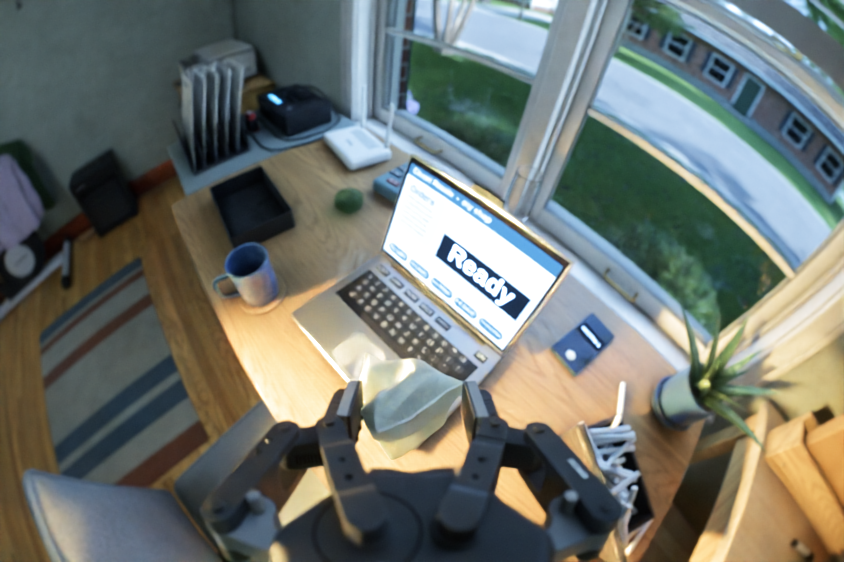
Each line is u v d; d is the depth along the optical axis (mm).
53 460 721
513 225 453
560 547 76
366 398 177
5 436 629
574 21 447
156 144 1626
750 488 329
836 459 225
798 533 253
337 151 843
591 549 80
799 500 290
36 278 1113
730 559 260
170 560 337
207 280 584
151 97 1381
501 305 514
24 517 465
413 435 172
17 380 828
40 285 1187
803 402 385
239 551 74
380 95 1049
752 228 439
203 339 1249
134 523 336
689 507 791
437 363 535
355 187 796
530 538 75
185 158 858
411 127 1032
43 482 197
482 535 78
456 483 92
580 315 649
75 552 165
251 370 496
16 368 859
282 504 104
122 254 1435
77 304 1189
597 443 455
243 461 98
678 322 672
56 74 736
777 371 418
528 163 732
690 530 574
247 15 1276
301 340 542
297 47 1119
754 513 301
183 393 1091
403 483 99
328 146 902
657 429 513
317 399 488
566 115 634
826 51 124
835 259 296
